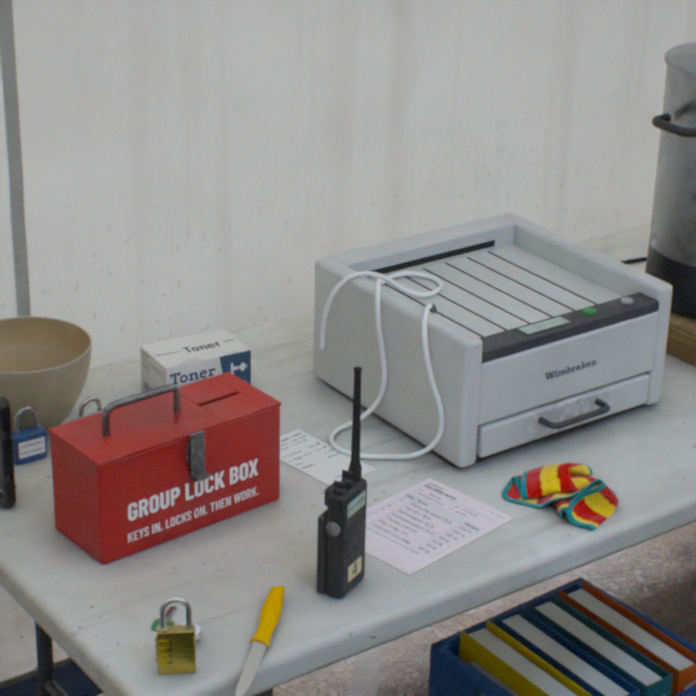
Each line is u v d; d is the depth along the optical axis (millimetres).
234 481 2110
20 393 2223
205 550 2058
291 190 2695
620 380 2371
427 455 2287
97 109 2446
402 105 2766
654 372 2397
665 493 2208
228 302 2700
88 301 2552
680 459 2293
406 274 2444
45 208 2458
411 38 2727
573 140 3023
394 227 2848
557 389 2291
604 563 3465
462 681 2659
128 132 2489
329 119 2689
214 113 2565
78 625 1909
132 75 2460
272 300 2751
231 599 1963
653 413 2414
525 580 2059
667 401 2449
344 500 1914
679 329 2563
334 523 1925
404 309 2262
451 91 2821
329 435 2332
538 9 2865
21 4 2325
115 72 2443
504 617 2779
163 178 2554
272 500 2163
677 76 2461
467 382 2188
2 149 2383
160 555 2045
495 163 2936
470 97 2849
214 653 1867
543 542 2092
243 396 2129
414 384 2278
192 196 2599
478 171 2918
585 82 2992
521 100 2921
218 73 2544
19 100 2373
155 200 2560
